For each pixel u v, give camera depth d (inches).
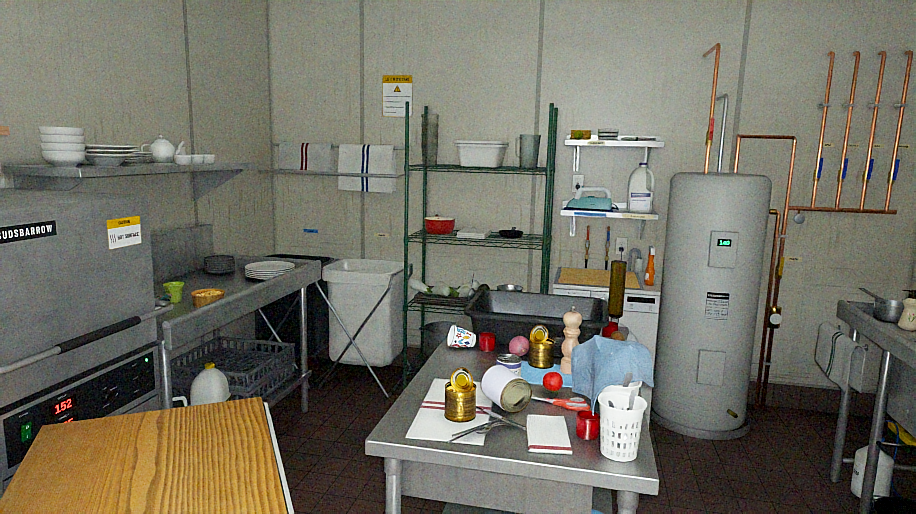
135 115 121.08
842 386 105.91
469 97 158.31
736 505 111.03
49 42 101.48
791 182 142.83
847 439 138.04
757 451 131.23
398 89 161.92
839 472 119.13
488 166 144.56
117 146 101.64
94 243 77.62
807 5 138.38
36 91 99.66
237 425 70.97
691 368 136.14
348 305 154.65
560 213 146.49
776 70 141.88
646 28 146.38
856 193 142.56
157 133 127.42
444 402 67.41
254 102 162.69
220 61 147.08
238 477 60.08
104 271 79.49
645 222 153.94
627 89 149.59
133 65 119.82
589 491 58.17
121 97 117.28
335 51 164.08
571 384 73.52
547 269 160.05
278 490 58.01
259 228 168.97
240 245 160.25
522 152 157.70
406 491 62.52
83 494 56.71
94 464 61.89
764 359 152.80
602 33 148.70
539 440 58.84
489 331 87.50
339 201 171.10
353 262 168.54
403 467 62.13
